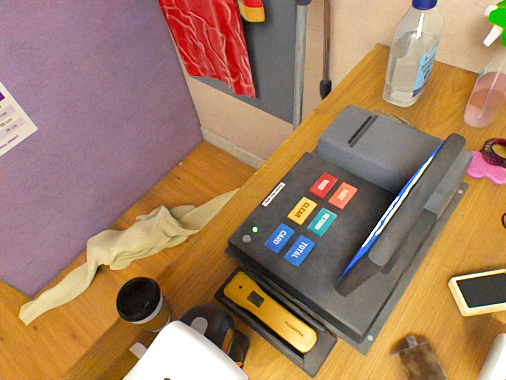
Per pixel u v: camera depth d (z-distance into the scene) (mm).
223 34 1253
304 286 609
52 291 1659
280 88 1408
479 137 798
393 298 626
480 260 649
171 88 1802
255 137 1795
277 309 608
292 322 593
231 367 251
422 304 620
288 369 591
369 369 576
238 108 1717
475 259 651
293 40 1207
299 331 584
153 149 1887
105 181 1747
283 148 854
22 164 1414
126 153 1767
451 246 670
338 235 653
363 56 1093
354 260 508
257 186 802
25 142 1387
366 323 565
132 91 1641
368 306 579
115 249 1634
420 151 677
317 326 597
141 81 1654
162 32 1628
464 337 584
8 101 1281
